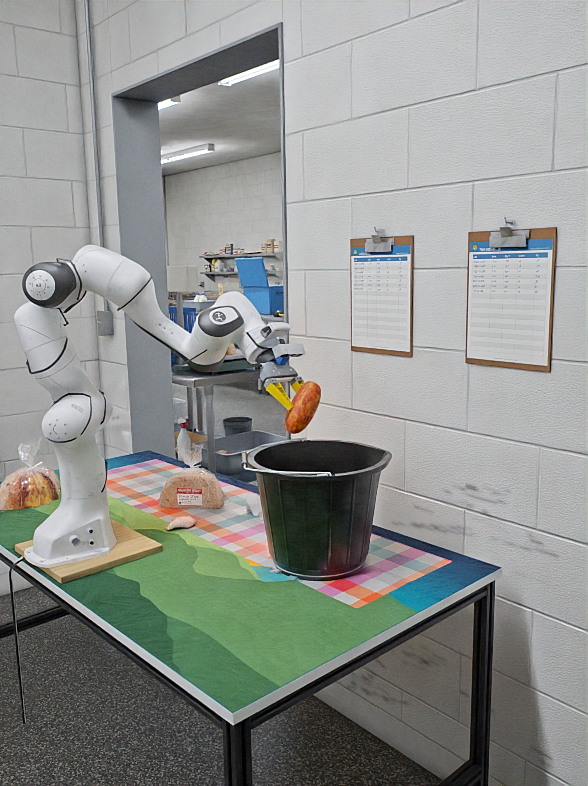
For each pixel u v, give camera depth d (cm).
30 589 326.3
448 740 198.1
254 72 692.6
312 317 218.2
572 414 157.3
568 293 154.3
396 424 197.5
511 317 165.0
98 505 176.8
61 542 171.4
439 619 154.7
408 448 195.3
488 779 188.3
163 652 133.8
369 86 189.2
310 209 212.7
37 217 309.9
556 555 164.8
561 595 165.2
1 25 290.8
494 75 161.0
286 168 218.4
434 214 178.6
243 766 120.8
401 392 194.6
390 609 148.9
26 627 252.7
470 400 177.6
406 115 181.2
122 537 186.8
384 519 205.9
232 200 1286.8
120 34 283.0
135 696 243.2
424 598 153.6
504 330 166.9
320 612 148.2
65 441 164.9
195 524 200.1
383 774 203.8
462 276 174.6
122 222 302.6
